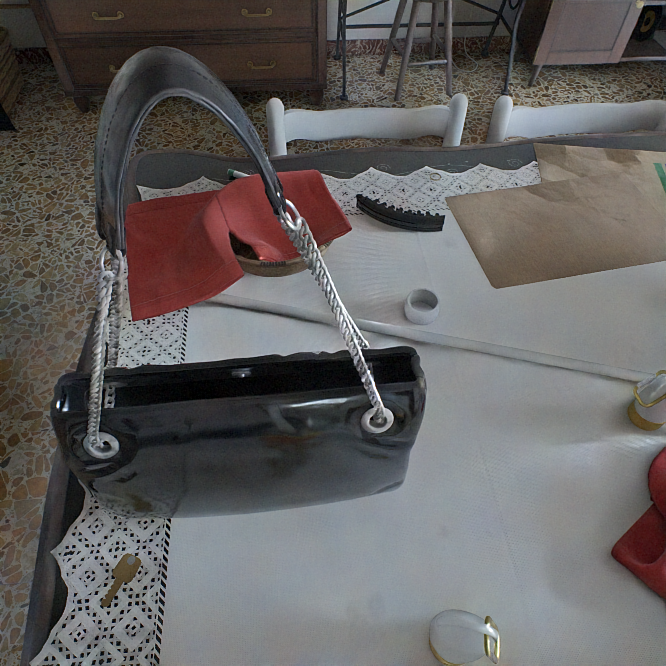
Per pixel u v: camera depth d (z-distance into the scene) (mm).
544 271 792
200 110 2504
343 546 552
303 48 2310
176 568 537
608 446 624
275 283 773
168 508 499
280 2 2158
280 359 450
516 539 558
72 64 2289
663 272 796
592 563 545
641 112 1106
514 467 607
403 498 584
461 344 694
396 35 2789
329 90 2626
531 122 1103
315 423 439
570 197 895
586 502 583
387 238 834
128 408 421
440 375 681
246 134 261
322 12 2195
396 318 737
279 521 567
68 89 2367
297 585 529
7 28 2620
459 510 576
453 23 2628
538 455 616
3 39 2390
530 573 538
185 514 511
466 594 526
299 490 495
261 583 530
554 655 495
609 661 493
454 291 768
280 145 1080
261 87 2424
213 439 437
